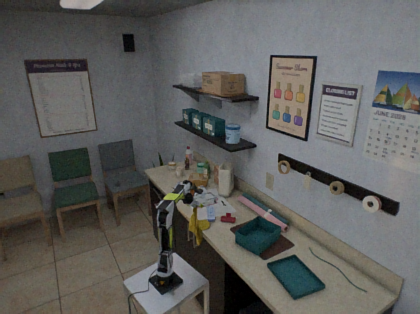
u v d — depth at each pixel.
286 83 1.795
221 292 1.919
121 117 3.780
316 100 1.631
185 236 2.314
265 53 1.914
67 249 3.106
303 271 1.559
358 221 1.542
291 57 1.708
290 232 1.895
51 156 3.313
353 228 1.577
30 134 3.289
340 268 1.584
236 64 2.207
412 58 1.182
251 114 2.162
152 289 1.573
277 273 1.545
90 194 3.268
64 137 3.487
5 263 2.904
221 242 1.798
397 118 1.274
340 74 1.474
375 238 1.475
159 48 3.446
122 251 3.074
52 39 3.135
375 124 1.363
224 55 2.321
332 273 1.549
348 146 1.510
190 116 2.701
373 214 1.460
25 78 3.110
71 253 3.045
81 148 3.458
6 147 3.204
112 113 3.704
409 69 1.199
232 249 1.735
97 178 3.850
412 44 1.173
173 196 1.598
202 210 2.154
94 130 3.632
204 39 2.537
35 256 3.001
